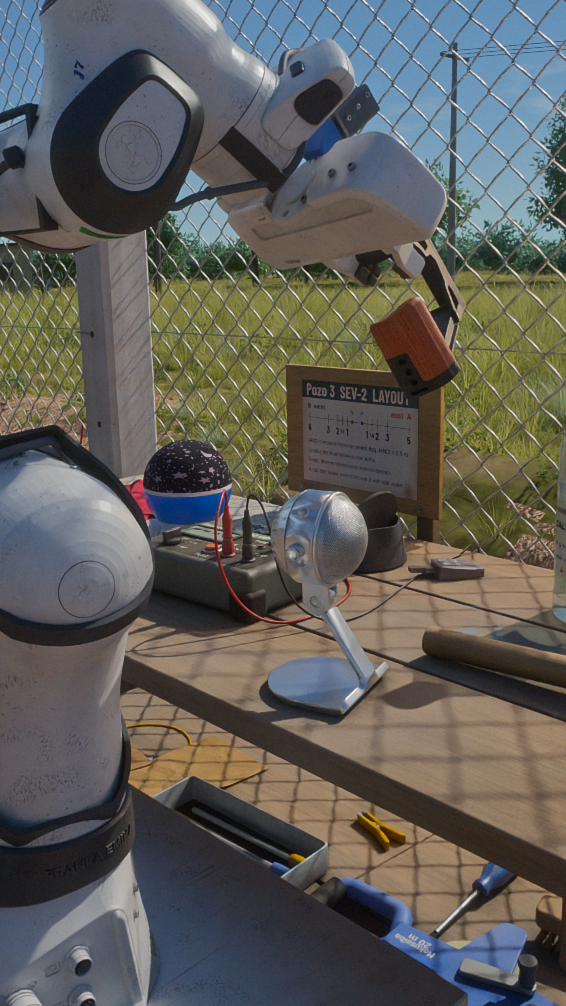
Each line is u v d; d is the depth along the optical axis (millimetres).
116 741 628
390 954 693
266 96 635
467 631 929
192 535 1083
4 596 491
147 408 2061
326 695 777
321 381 1325
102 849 617
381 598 1027
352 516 755
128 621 523
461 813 622
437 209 655
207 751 1443
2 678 547
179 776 1373
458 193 42634
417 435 1220
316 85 627
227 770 1387
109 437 2029
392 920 1035
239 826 1241
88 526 501
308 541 738
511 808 624
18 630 493
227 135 632
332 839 1217
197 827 858
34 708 564
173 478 1205
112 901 623
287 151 649
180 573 1018
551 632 921
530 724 738
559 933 995
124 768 651
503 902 1089
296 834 1178
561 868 571
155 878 787
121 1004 636
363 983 665
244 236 782
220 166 650
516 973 952
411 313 706
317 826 1247
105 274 1942
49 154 576
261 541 1060
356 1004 647
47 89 589
